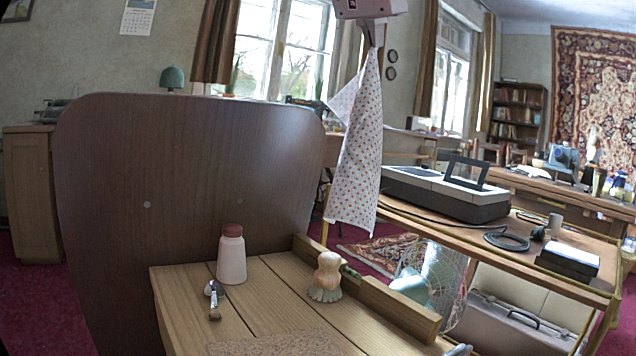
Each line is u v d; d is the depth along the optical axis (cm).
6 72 116.0
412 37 322.7
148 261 55.4
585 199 91.5
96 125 41.0
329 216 48.8
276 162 64.1
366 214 48.9
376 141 50.4
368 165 49.1
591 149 99.2
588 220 94.4
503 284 99.9
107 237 48.6
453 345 90.9
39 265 115.0
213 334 41.0
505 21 440.8
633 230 183.5
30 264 111.8
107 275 50.7
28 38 120.9
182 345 36.9
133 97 43.3
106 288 51.3
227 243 55.3
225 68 201.5
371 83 49.9
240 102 54.7
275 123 60.5
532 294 89.5
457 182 67.1
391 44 306.7
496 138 480.2
